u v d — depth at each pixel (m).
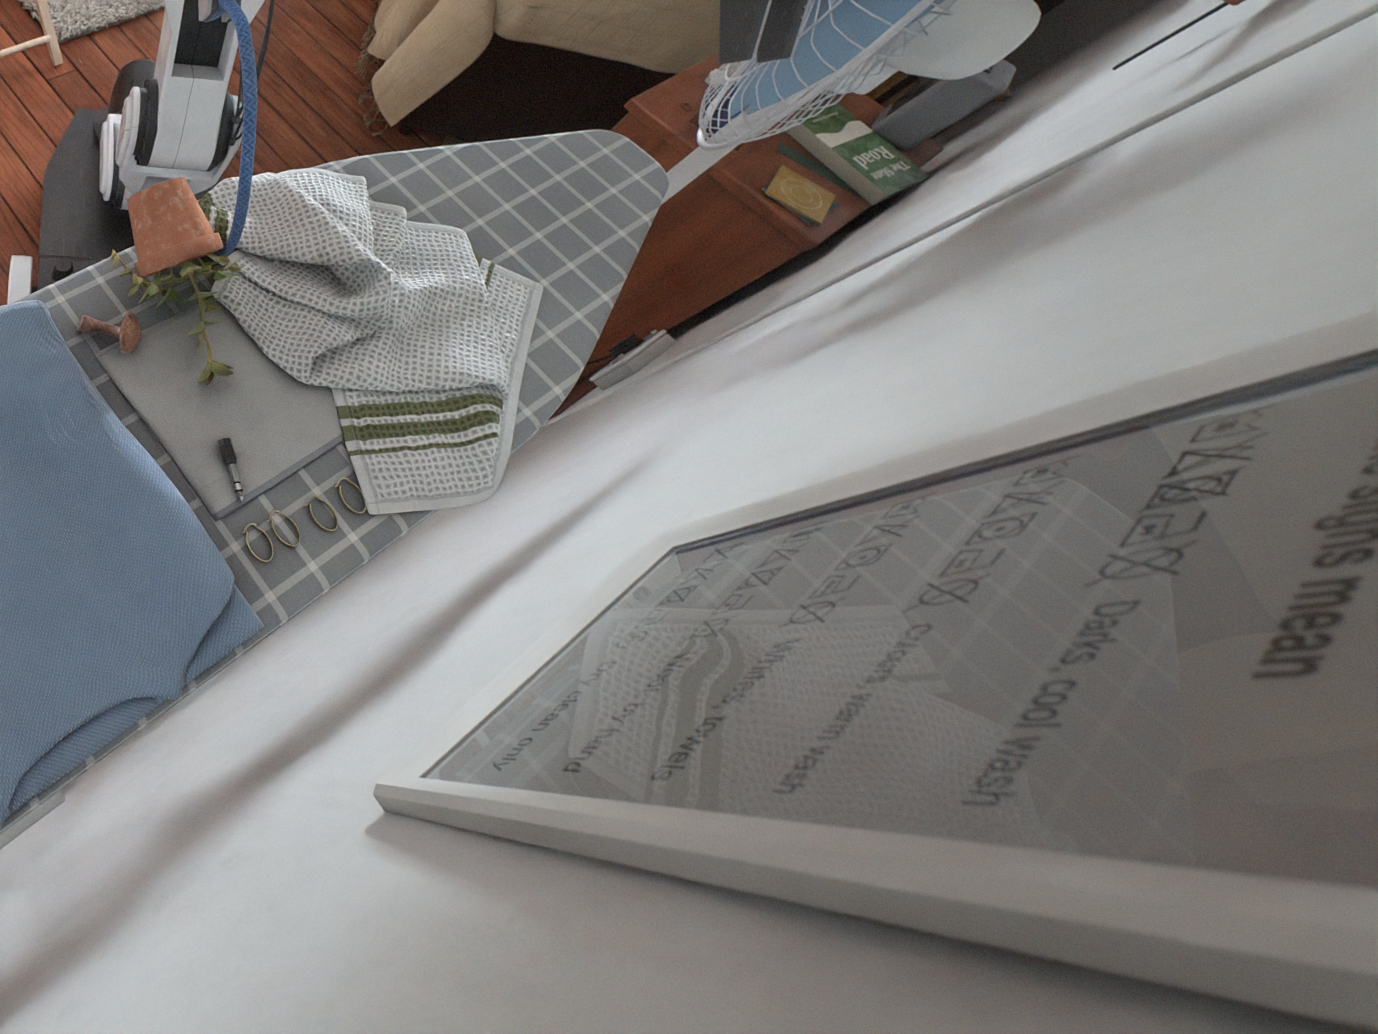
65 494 0.527
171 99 1.071
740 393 0.654
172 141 1.106
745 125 0.944
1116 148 0.619
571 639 0.361
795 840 0.155
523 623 0.450
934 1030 0.125
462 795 0.270
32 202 1.811
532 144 0.790
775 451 0.452
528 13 1.584
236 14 0.510
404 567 0.932
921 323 0.507
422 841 0.288
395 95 1.859
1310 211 0.308
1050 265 0.450
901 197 1.247
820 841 0.151
